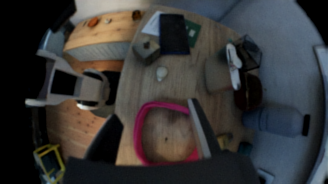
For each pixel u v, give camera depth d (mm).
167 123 221
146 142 211
